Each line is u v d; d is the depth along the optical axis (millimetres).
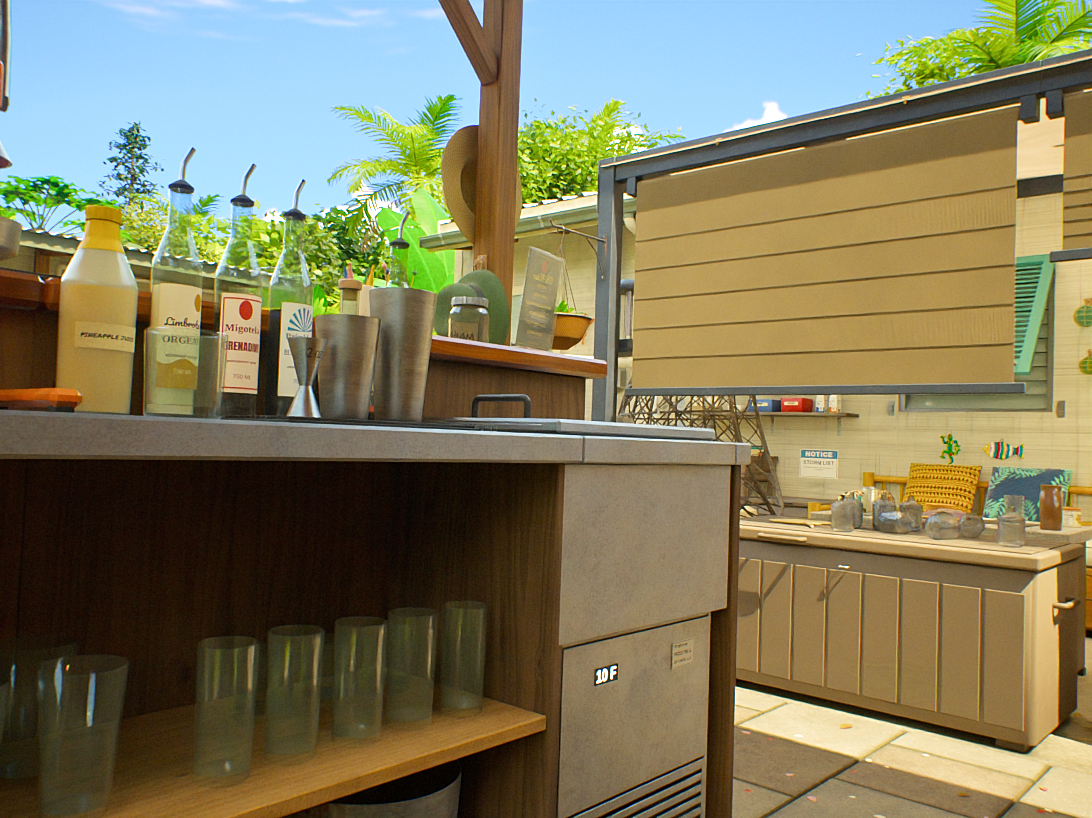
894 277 3056
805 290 3267
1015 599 2672
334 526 1455
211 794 962
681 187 3641
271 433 917
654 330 3699
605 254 3858
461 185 2854
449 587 1424
